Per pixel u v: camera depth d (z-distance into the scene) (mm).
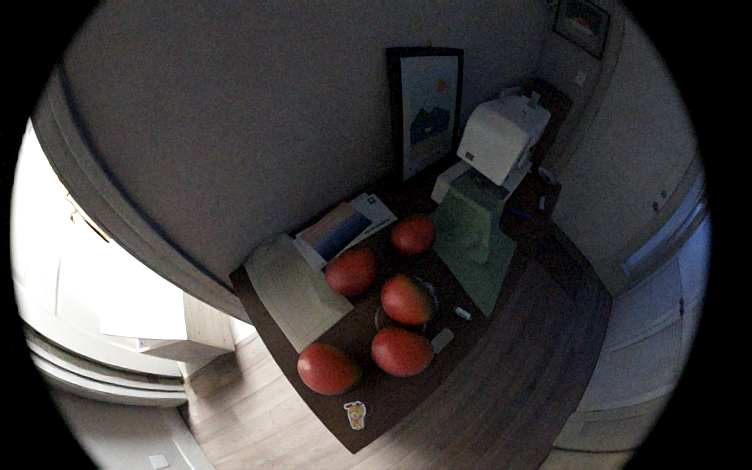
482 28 412
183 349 710
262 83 259
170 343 612
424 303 367
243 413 809
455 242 527
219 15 135
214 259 425
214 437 681
